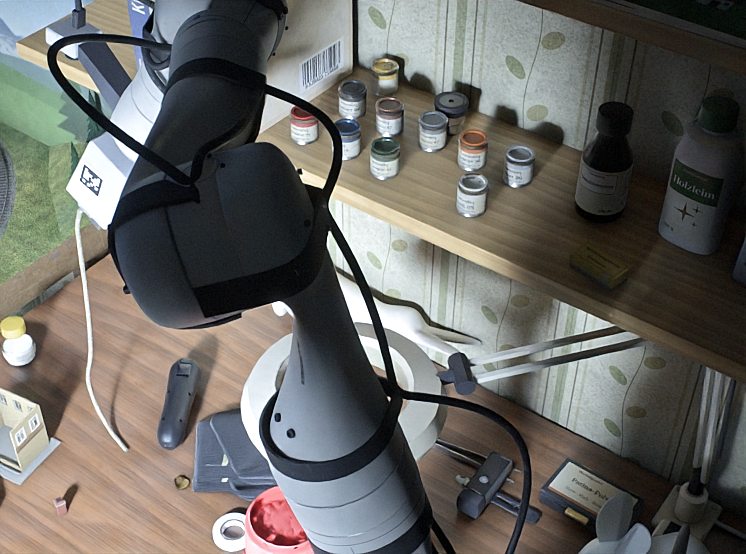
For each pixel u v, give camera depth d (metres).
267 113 1.218
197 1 0.871
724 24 0.821
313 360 0.682
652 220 1.116
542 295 1.357
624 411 1.381
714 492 1.365
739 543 1.328
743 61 0.817
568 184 1.159
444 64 1.252
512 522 1.348
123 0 1.443
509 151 1.145
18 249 1.638
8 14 1.696
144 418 1.467
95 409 1.478
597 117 1.056
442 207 1.130
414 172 1.173
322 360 0.679
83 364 1.538
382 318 1.481
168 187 0.631
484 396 1.498
